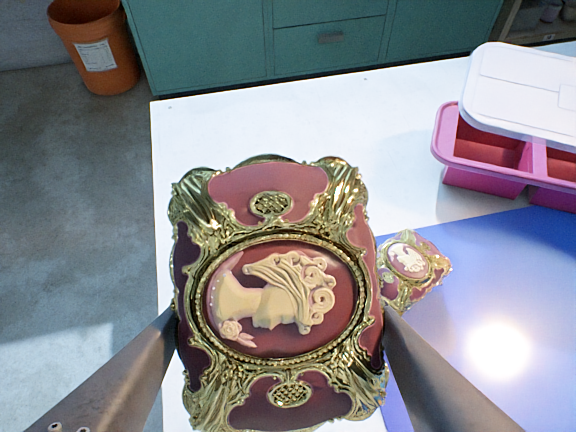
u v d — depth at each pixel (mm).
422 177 646
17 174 1714
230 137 699
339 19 1748
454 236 579
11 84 2057
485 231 583
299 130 708
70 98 1993
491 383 465
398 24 1828
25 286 1419
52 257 1485
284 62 1855
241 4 1609
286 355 138
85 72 1904
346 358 143
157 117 729
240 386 138
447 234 581
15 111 1941
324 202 148
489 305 519
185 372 148
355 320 140
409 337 140
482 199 620
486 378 469
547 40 2170
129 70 1972
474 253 563
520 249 566
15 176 1708
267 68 1861
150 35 1628
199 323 141
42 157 1769
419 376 121
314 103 749
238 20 1657
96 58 1832
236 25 1671
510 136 658
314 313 139
